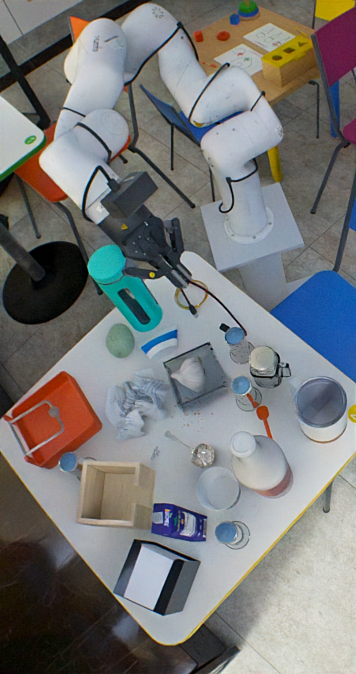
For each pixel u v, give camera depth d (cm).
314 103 235.4
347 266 195.4
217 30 188.1
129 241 72.0
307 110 233.2
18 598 105.5
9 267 195.5
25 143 124.9
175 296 103.6
